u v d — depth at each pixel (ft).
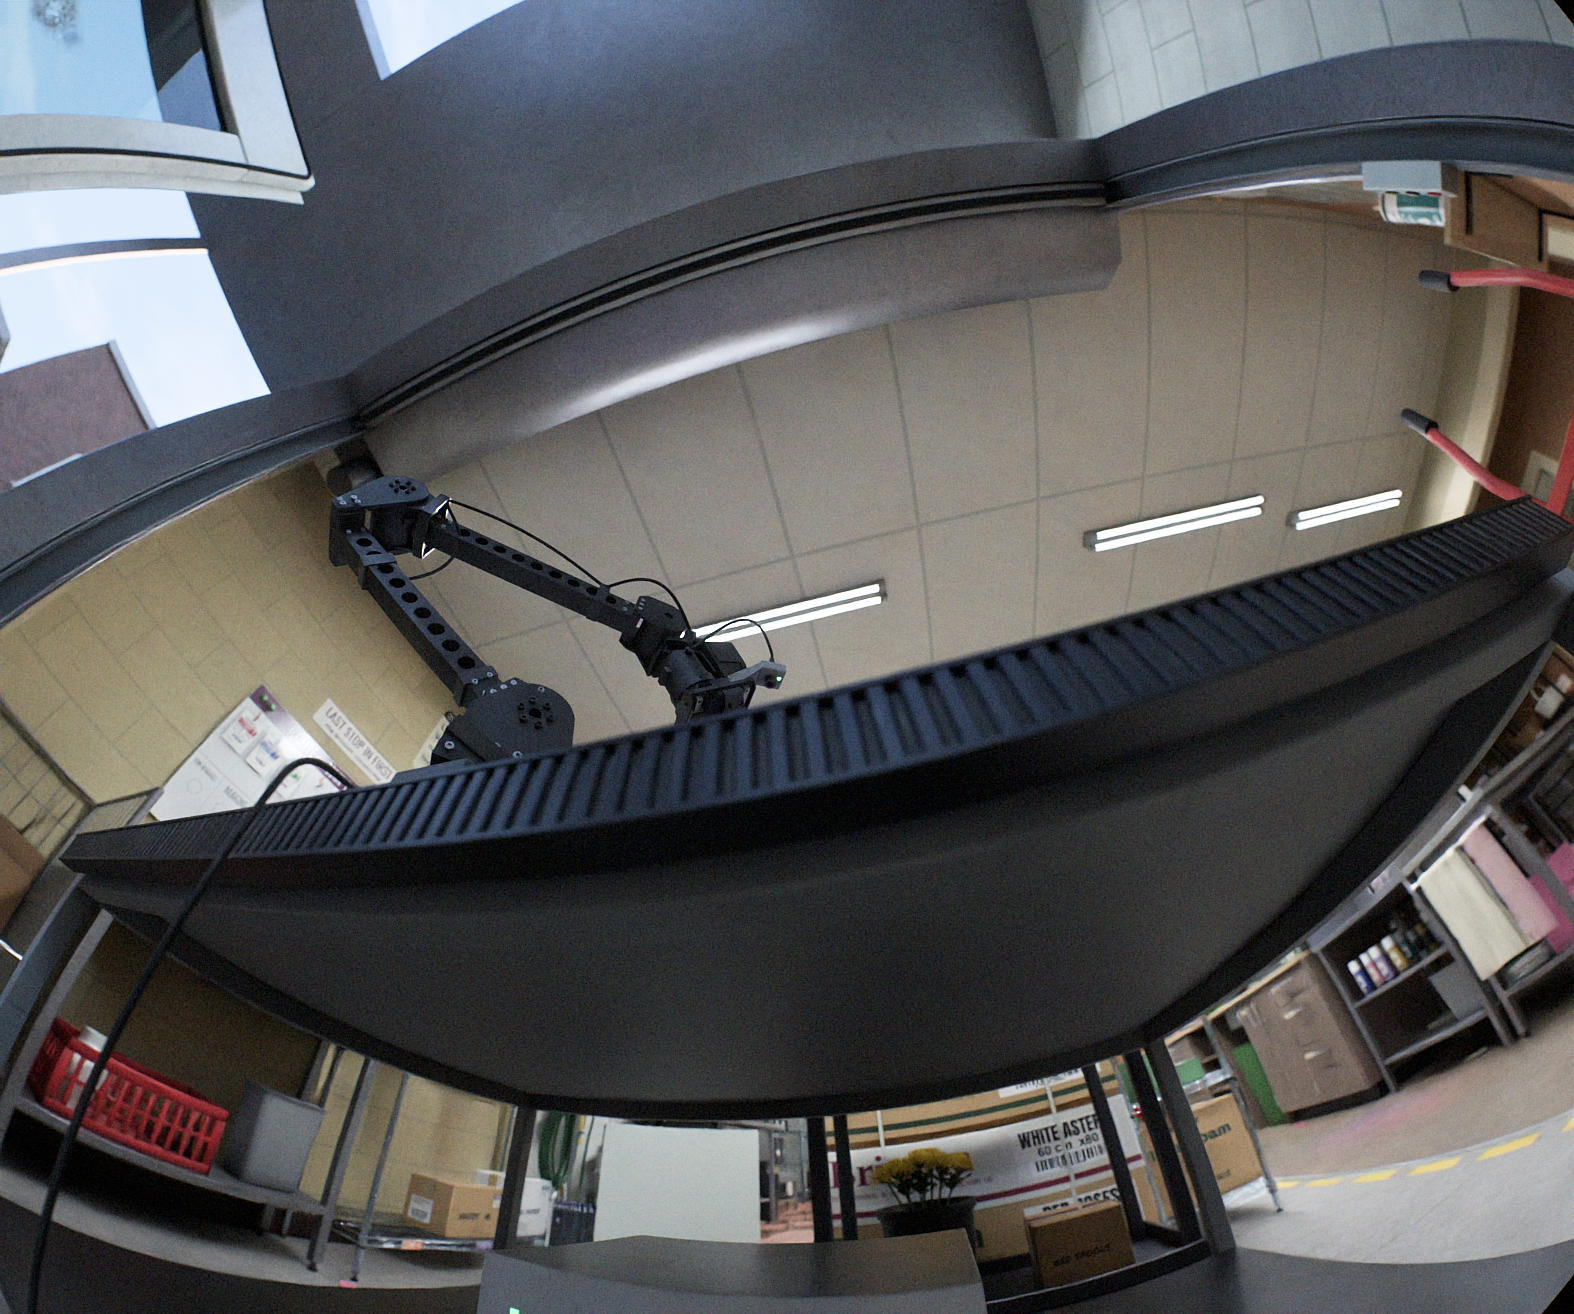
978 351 5.710
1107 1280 1.433
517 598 7.778
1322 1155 2.688
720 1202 4.623
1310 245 4.135
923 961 1.034
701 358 4.808
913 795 0.496
